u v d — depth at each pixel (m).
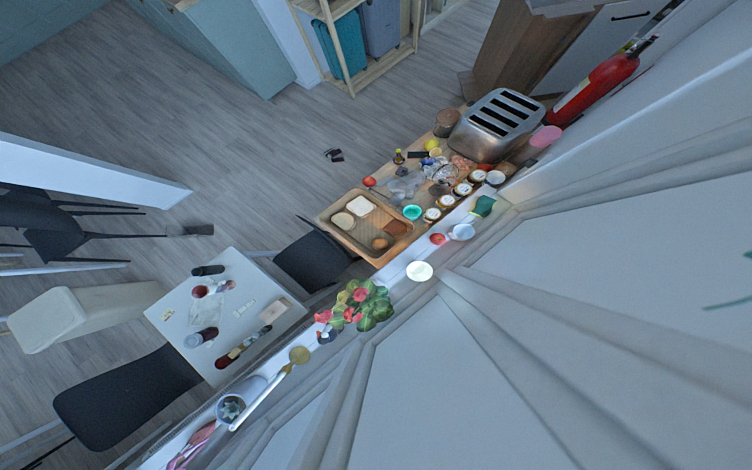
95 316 1.290
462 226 0.743
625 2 1.067
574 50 1.320
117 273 1.812
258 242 1.778
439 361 0.332
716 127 0.277
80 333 1.337
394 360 0.447
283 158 1.937
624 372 0.124
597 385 0.127
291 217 1.805
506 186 0.713
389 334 0.616
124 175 1.467
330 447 0.309
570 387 0.159
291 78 1.961
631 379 0.119
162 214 1.904
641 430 0.100
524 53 1.312
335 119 1.987
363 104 2.000
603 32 1.219
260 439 0.566
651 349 0.145
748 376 0.108
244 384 0.645
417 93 1.982
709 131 0.281
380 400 0.354
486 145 0.754
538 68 1.446
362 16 1.655
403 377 0.365
